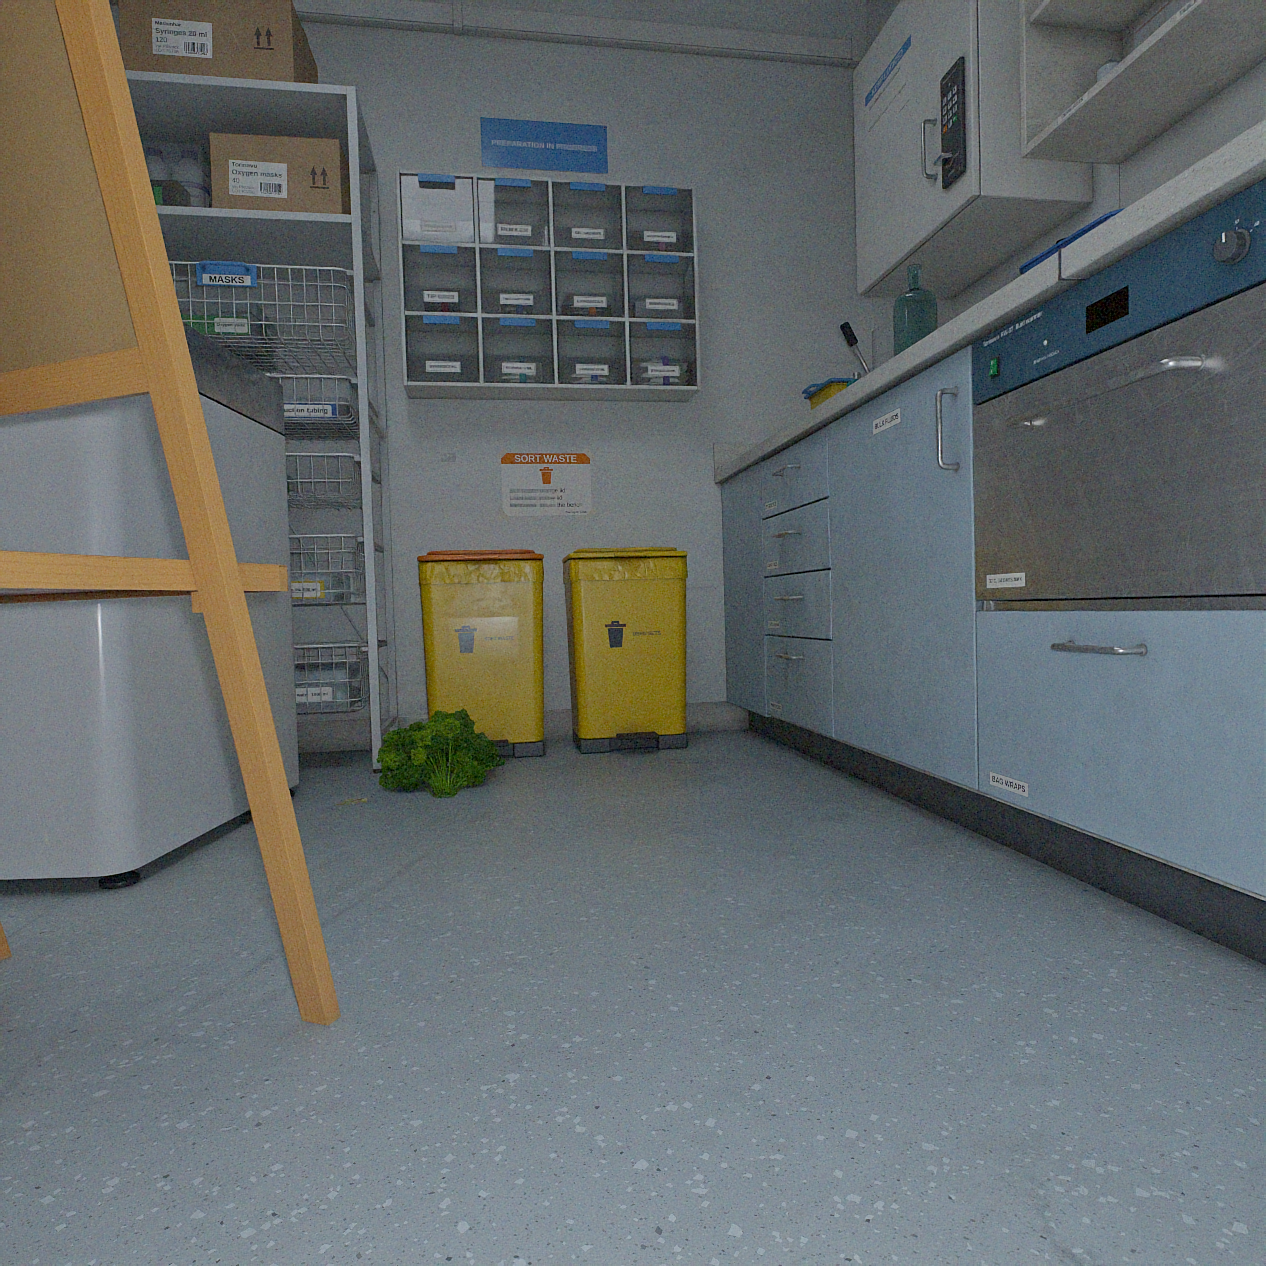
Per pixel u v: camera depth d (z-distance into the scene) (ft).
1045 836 4.411
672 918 3.811
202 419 2.450
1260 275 2.799
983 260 7.158
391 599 8.760
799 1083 2.470
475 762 6.783
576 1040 2.754
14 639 4.337
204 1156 2.213
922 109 6.640
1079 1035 2.695
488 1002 3.041
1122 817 3.506
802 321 9.619
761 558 8.117
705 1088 2.459
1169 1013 2.819
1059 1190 1.994
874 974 3.178
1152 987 3.009
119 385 2.448
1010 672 4.237
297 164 7.525
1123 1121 2.248
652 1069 2.568
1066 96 5.739
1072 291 3.697
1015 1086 2.424
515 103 9.016
